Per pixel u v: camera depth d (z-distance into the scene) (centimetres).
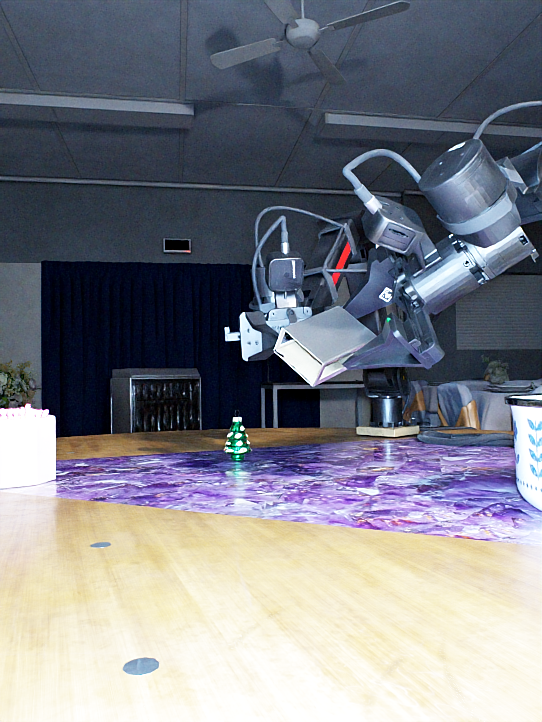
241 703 19.1
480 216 47.8
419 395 583.8
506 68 450.1
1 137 563.3
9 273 669.5
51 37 400.2
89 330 678.9
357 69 449.2
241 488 58.2
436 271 52.2
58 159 622.4
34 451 61.4
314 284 89.2
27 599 28.6
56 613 26.8
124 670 21.3
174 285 695.0
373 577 31.4
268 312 73.4
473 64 443.8
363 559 34.7
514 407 47.3
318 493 55.1
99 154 610.7
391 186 729.0
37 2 362.5
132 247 694.7
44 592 29.5
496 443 88.2
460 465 70.8
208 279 695.4
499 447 87.7
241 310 710.9
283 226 73.8
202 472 68.6
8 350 666.7
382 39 409.3
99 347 680.8
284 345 58.2
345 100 499.7
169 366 687.7
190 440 111.2
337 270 89.6
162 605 27.7
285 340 73.1
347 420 734.4
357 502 50.9
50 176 673.7
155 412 551.9
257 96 490.3
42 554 36.3
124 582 31.0
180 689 20.0
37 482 61.6
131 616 26.4
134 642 23.7
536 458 44.1
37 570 33.1
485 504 49.3
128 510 49.0
